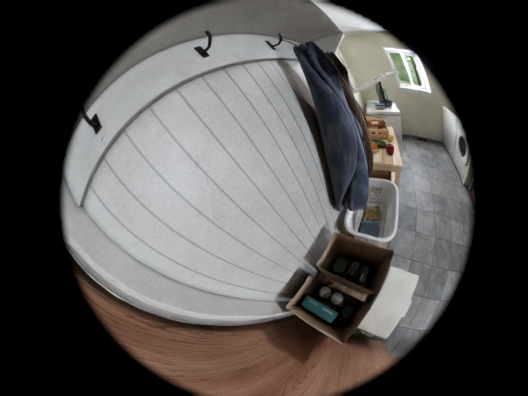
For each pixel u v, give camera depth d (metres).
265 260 0.369
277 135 0.309
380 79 0.319
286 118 0.317
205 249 0.240
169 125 0.148
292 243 0.445
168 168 0.168
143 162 0.133
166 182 0.170
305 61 0.189
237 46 0.138
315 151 0.438
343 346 0.285
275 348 0.263
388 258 0.339
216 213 0.246
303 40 0.223
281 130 0.314
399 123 0.835
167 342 0.080
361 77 1.126
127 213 0.123
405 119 1.073
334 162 0.409
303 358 0.203
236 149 0.247
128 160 0.111
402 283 0.360
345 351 0.222
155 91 0.092
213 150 0.217
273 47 0.191
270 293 0.433
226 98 0.200
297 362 0.174
